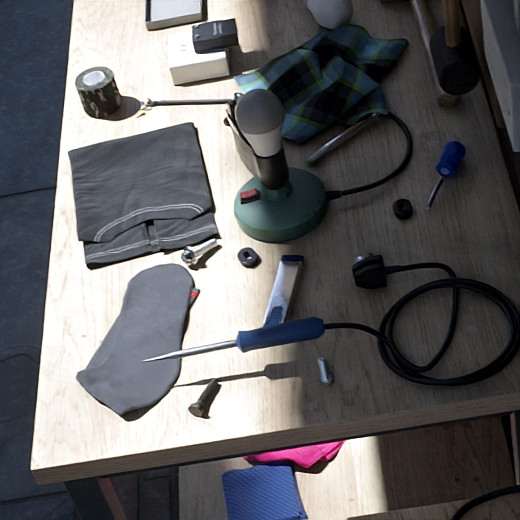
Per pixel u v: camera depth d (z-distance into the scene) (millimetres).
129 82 2013
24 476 2553
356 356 1538
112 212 1788
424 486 2172
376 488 2187
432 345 1528
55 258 1756
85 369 1570
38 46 3626
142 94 1985
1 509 2506
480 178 1716
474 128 1789
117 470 1514
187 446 1492
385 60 1918
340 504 2177
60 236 1786
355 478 2209
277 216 1688
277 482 2226
